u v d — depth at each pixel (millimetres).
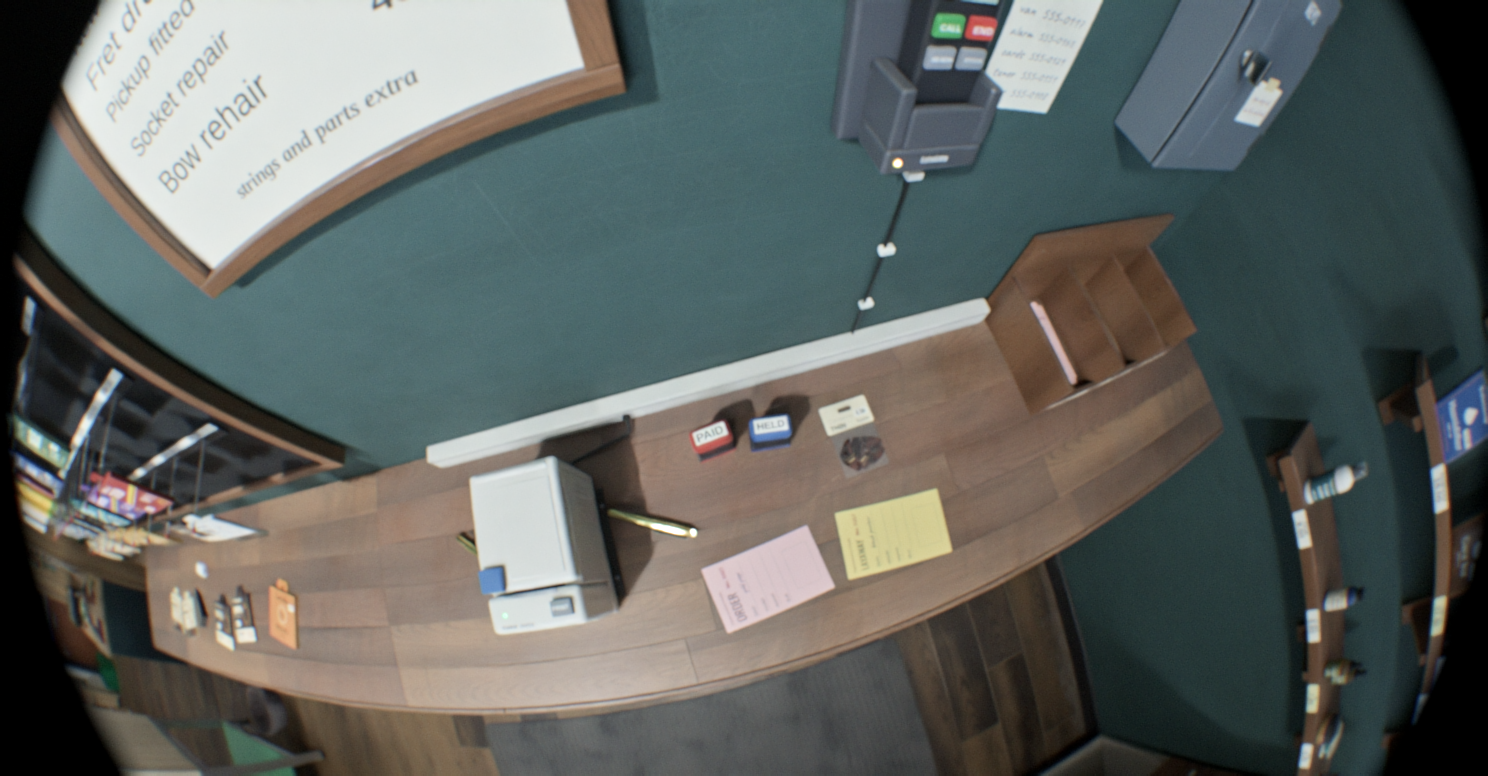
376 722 1038
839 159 335
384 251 263
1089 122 337
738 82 250
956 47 204
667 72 230
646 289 422
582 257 354
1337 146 201
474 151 230
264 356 279
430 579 531
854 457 604
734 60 234
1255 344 496
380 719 1048
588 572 467
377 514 566
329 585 507
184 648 343
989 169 384
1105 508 560
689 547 563
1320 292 323
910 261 510
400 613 504
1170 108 258
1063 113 322
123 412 157
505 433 584
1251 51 149
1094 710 1006
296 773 785
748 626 522
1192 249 608
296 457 428
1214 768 411
